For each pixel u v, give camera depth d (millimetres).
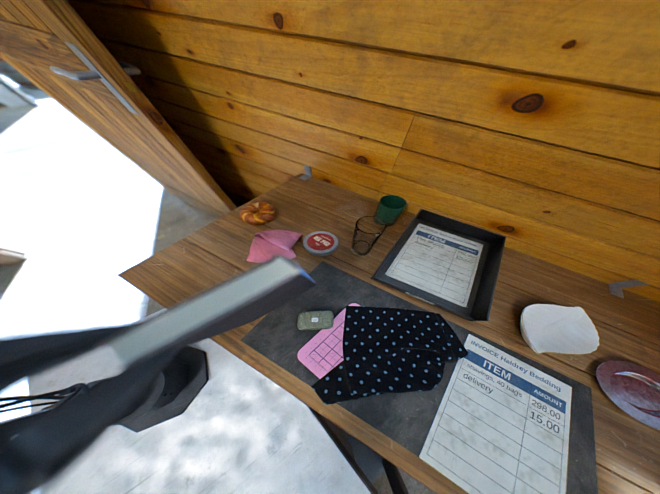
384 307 410
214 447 389
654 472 283
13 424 247
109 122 785
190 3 390
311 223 548
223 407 427
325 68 376
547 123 297
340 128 474
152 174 1286
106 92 540
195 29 431
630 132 266
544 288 467
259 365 332
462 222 519
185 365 455
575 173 333
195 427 404
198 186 940
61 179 1609
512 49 253
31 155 1785
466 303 422
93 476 356
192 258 452
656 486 275
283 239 435
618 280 473
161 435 394
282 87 453
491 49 261
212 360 479
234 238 497
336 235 526
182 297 394
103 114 737
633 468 284
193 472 367
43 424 75
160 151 771
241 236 502
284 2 320
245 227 522
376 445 281
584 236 422
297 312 391
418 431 293
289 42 367
